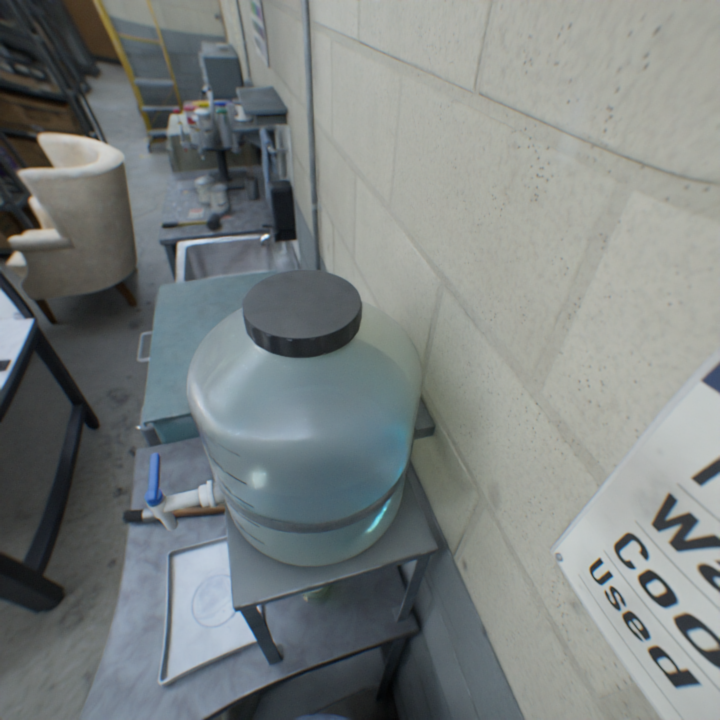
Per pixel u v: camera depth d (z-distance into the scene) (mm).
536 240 353
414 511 699
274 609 930
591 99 275
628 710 365
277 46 1511
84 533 1886
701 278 229
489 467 503
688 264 234
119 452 2208
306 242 1636
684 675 293
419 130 527
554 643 432
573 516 366
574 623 393
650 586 290
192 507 1078
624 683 357
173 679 829
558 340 350
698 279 231
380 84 625
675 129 233
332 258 1194
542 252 349
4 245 3514
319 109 1034
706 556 251
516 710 550
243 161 2997
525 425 415
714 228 222
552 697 463
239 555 638
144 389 2545
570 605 393
